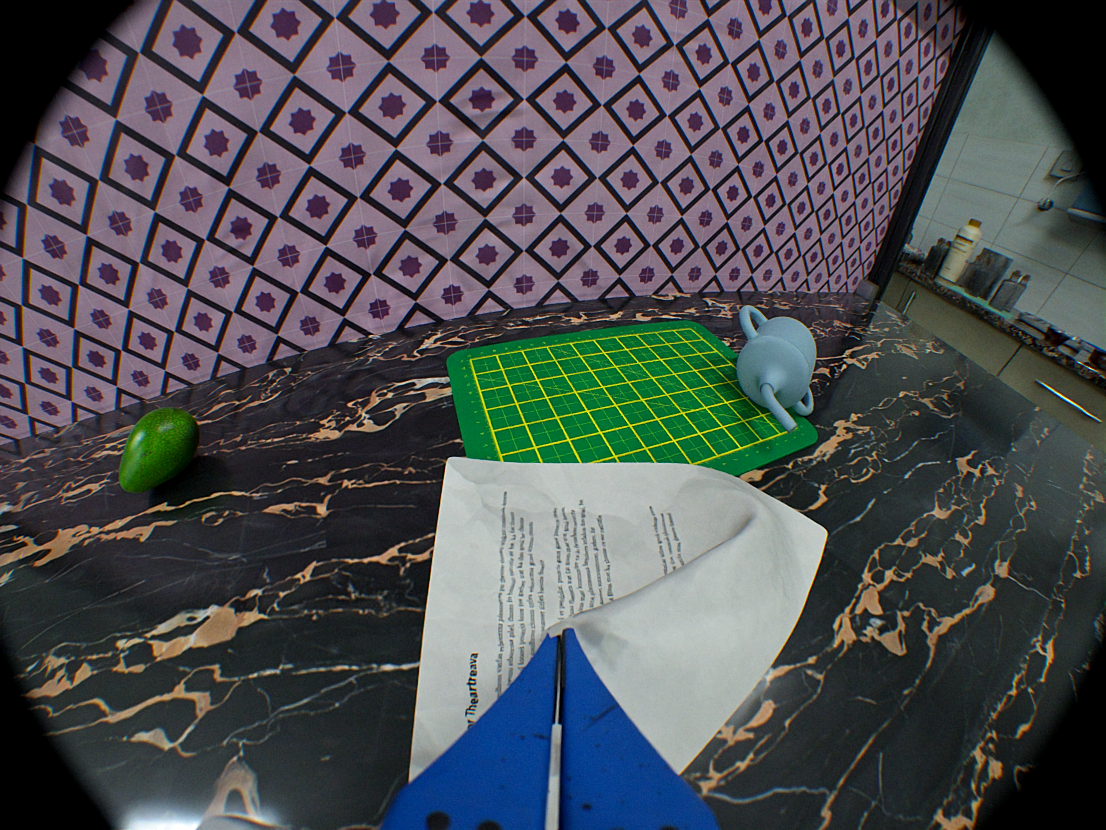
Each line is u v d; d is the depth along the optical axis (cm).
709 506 20.9
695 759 12.1
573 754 6.5
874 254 58.1
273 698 12.7
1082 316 61.4
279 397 30.6
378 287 35.7
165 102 15.7
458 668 15.4
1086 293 59.0
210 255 25.5
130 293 23.2
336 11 16.9
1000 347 66.2
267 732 11.5
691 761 11.2
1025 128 60.2
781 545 18.0
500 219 35.6
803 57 28.5
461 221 34.3
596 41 24.6
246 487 22.5
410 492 23.5
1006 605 14.7
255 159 22.2
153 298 24.7
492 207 34.4
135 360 27.1
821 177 42.1
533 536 21.1
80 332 22.2
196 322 28.6
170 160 18.6
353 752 11.7
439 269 37.0
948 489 23.2
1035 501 21.3
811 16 24.8
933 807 8.2
